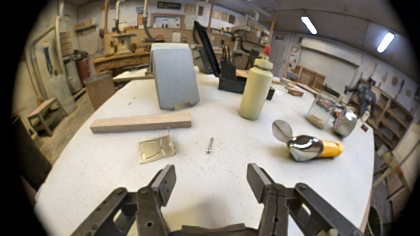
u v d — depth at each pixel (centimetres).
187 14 266.2
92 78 75.4
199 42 213.9
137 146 16.1
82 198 5.5
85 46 145.1
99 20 131.1
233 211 10.6
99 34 144.3
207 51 35.9
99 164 10.8
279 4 181.9
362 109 87.6
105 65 104.8
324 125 34.0
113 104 25.3
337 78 255.2
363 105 87.1
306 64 356.0
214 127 24.1
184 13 259.8
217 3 265.1
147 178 12.2
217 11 297.4
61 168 6.0
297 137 17.7
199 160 16.6
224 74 40.6
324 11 115.2
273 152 19.9
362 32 78.3
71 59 94.2
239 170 16.0
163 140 18.4
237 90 43.3
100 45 178.4
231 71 39.7
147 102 29.0
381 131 119.0
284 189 5.6
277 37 437.2
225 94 41.4
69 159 8.1
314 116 32.8
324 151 16.1
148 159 14.7
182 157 16.5
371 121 102.3
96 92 80.6
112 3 123.3
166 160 15.4
